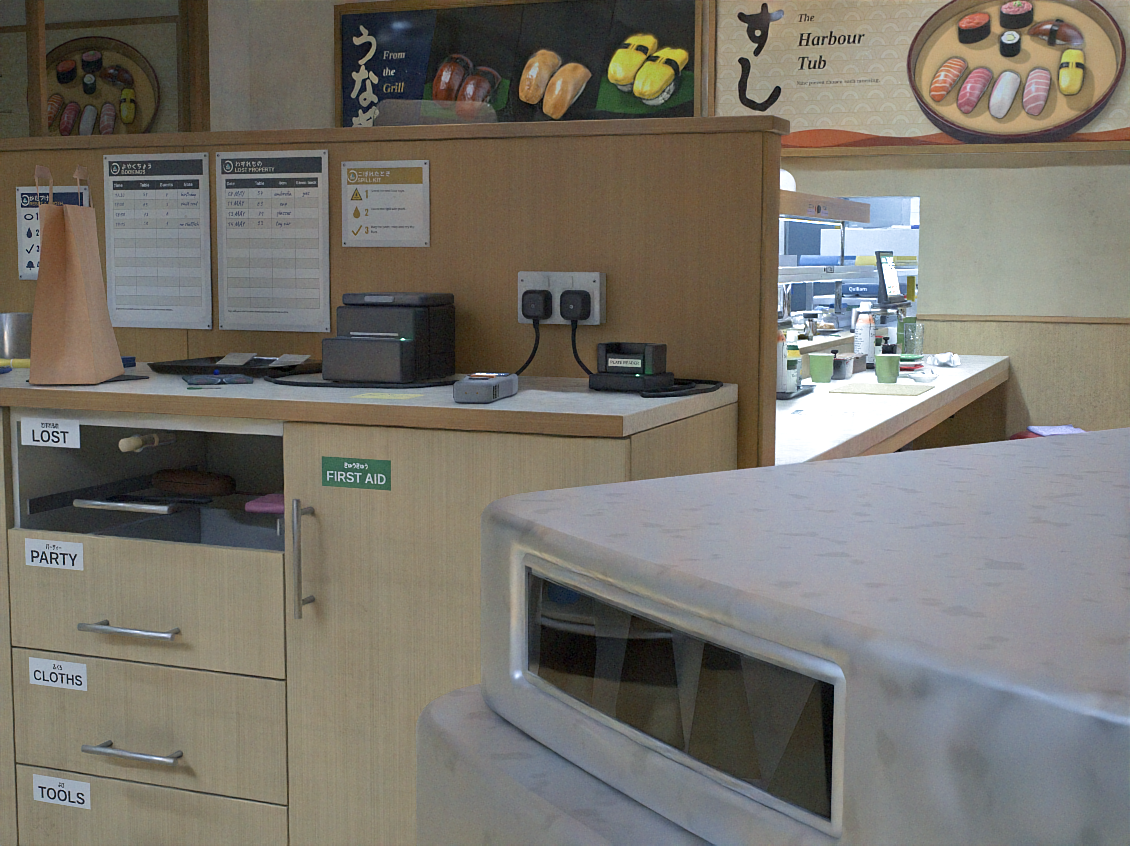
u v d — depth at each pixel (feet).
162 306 9.398
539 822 1.867
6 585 7.859
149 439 7.512
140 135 9.301
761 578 1.748
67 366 7.746
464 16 20.904
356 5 21.416
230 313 9.220
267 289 9.108
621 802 1.887
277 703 7.311
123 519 8.631
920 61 18.722
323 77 21.849
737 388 8.070
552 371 8.495
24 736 7.911
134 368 8.942
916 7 18.678
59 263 7.768
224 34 21.683
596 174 8.288
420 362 8.039
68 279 7.782
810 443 9.855
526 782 1.957
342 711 7.180
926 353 19.018
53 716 7.827
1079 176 18.211
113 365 8.208
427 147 8.647
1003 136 18.447
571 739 1.995
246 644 7.345
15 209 9.763
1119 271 18.148
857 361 15.810
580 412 6.561
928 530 2.059
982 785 1.389
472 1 20.761
